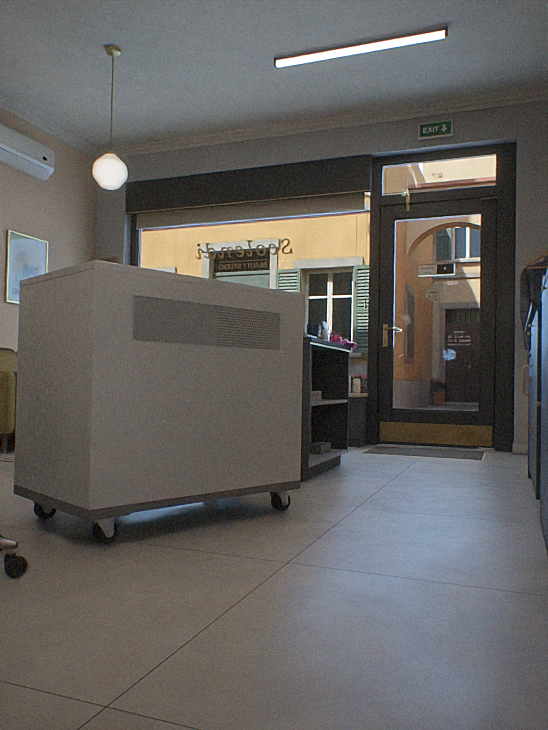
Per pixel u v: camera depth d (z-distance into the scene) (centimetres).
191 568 179.9
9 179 537.1
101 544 204.2
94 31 424.0
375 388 551.5
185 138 605.6
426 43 431.5
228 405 234.5
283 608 149.5
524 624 142.2
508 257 514.7
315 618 143.5
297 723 99.3
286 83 493.0
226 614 145.0
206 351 227.2
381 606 152.0
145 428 209.0
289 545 207.2
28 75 487.5
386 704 105.7
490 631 137.8
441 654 125.6
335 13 398.3
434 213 538.7
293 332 259.4
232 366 235.9
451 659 123.4
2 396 435.1
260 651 125.5
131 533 219.4
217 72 477.4
